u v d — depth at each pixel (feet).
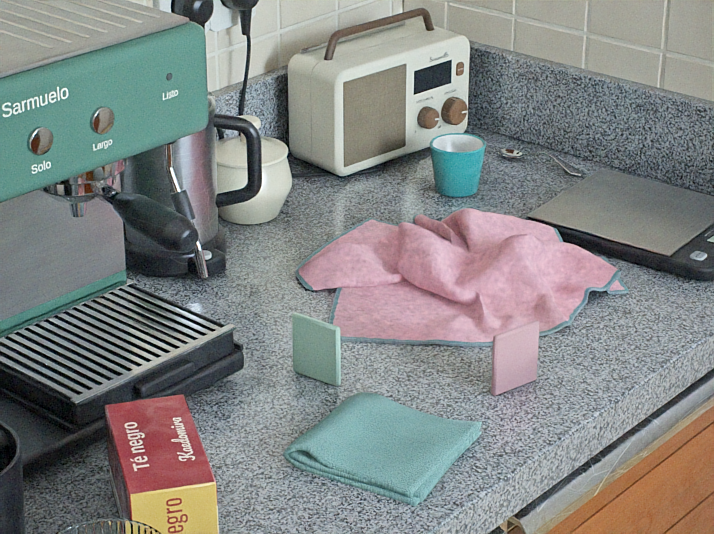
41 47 4.140
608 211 5.676
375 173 6.156
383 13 6.644
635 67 6.081
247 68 5.968
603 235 5.498
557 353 4.900
